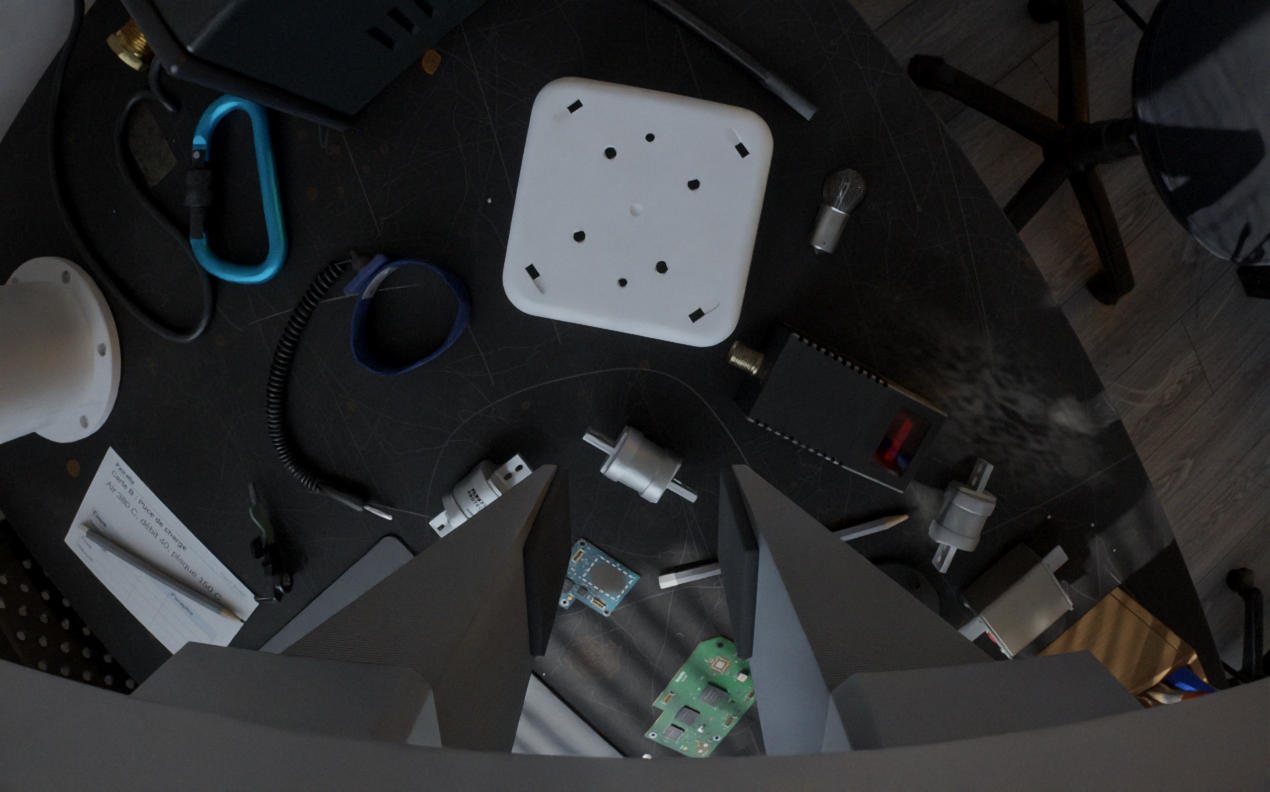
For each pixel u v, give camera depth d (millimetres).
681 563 377
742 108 293
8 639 380
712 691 392
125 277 353
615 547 376
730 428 359
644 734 404
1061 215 1019
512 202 338
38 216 346
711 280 306
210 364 362
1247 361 1053
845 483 363
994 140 999
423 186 337
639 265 306
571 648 391
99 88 327
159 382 366
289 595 393
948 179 326
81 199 343
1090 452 354
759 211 302
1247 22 490
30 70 372
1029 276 334
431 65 323
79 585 404
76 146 336
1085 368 344
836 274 339
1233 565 1148
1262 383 1060
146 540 391
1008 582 349
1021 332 341
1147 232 1015
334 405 364
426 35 296
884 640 53
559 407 360
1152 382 1073
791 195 332
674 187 298
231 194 341
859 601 61
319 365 360
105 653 455
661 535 373
